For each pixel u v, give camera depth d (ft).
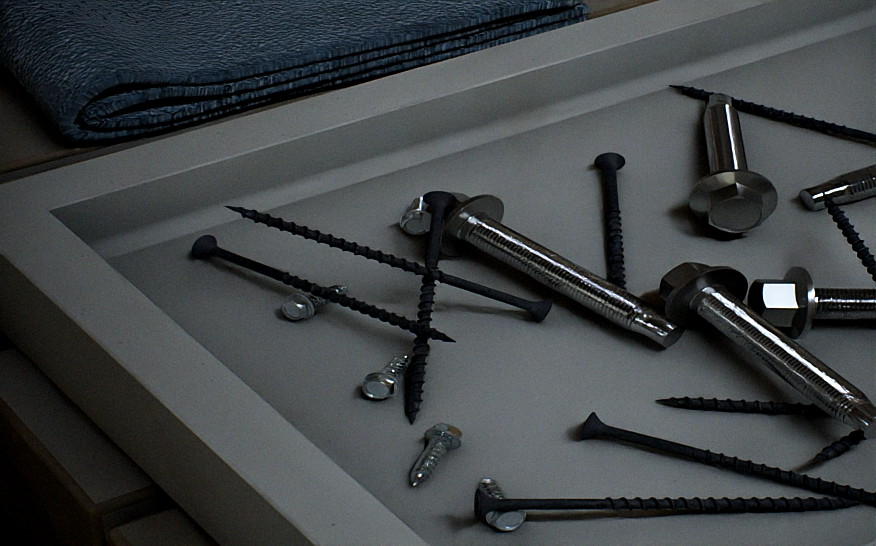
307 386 1.997
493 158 2.361
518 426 1.955
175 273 2.149
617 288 2.081
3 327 2.149
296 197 2.276
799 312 2.041
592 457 1.920
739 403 1.977
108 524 1.978
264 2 2.709
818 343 2.081
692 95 2.487
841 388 1.917
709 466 1.915
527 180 2.324
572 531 1.834
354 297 2.059
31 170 2.486
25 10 2.585
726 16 2.520
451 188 2.305
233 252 2.185
